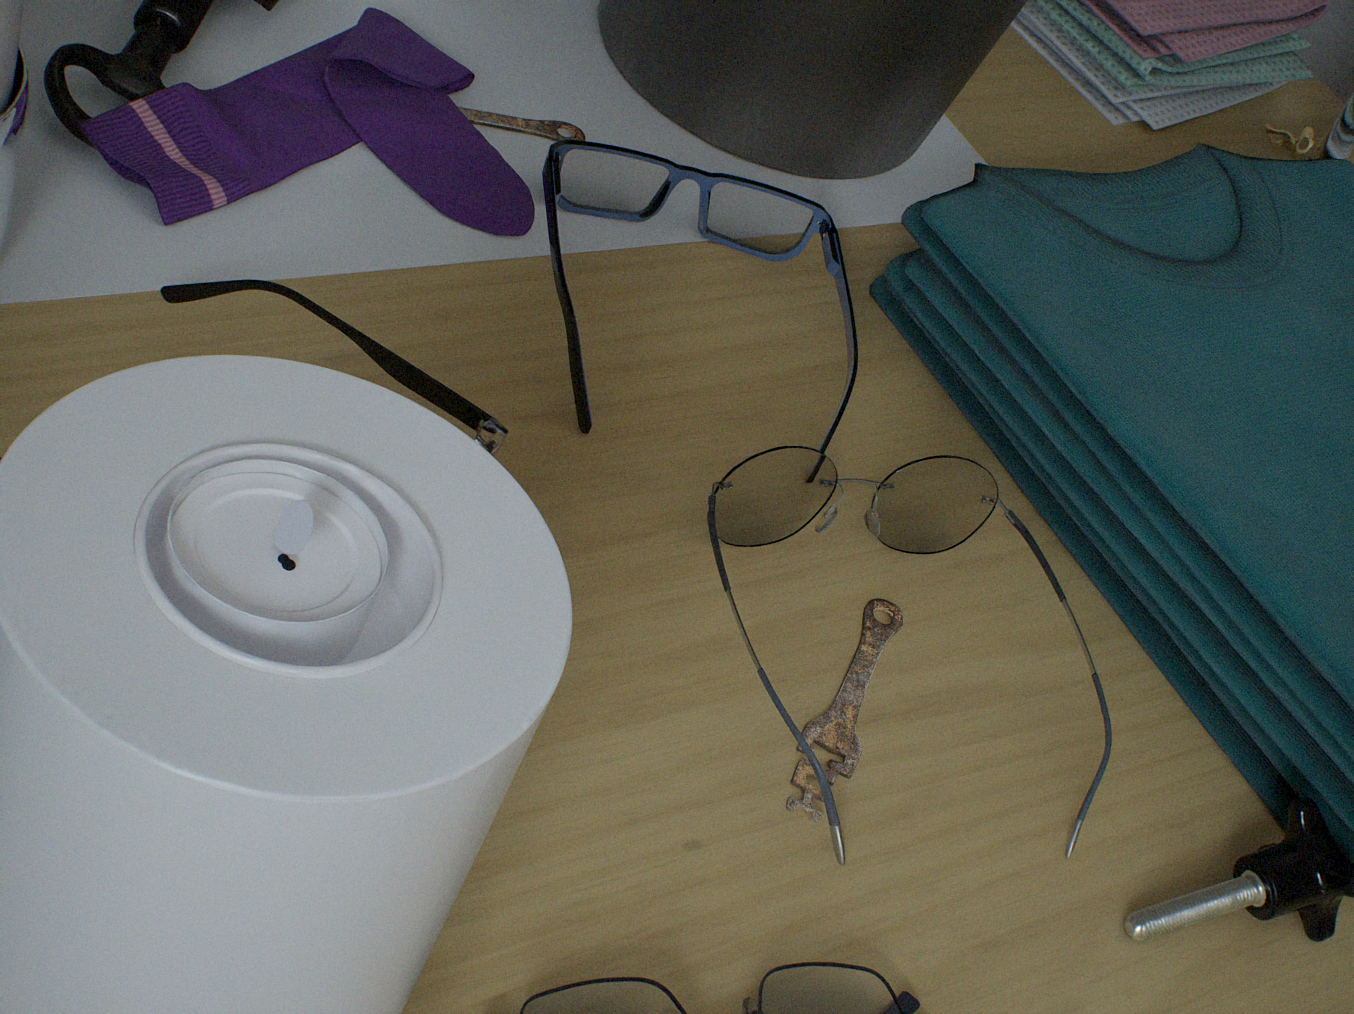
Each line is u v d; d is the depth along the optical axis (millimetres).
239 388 364
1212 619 745
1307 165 975
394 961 365
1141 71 1037
